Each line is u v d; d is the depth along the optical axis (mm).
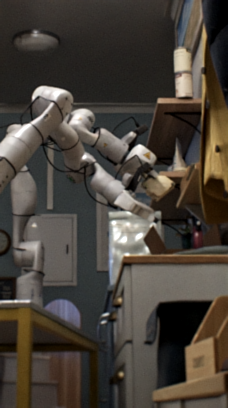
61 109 2480
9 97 5923
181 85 3454
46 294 5652
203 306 2005
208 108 1928
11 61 5312
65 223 5801
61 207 5846
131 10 4637
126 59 5284
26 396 1926
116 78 5586
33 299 2931
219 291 2311
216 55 1669
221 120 1826
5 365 4073
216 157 1818
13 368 4104
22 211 2985
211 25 1678
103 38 4986
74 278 5681
